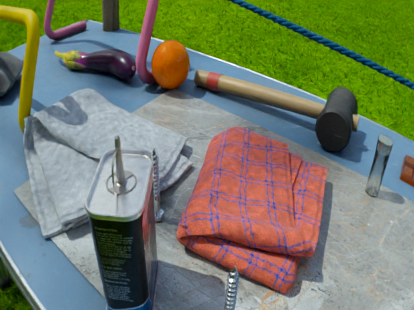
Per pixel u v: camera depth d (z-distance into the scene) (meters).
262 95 0.587
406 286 0.319
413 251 0.358
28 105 0.447
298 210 0.378
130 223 0.234
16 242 0.343
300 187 0.404
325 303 0.310
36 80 0.677
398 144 0.552
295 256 0.334
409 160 0.496
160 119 0.560
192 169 0.463
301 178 0.420
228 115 0.582
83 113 0.489
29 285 0.303
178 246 0.360
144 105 0.595
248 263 0.325
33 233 0.357
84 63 0.693
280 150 0.451
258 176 0.407
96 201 0.243
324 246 0.367
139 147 0.444
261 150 0.449
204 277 0.332
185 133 0.531
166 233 0.374
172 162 0.447
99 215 0.228
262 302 0.312
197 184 0.401
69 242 0.351
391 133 0.580
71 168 0.411
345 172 0.476
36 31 0.426
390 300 0.307
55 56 0.787
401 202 0.428
